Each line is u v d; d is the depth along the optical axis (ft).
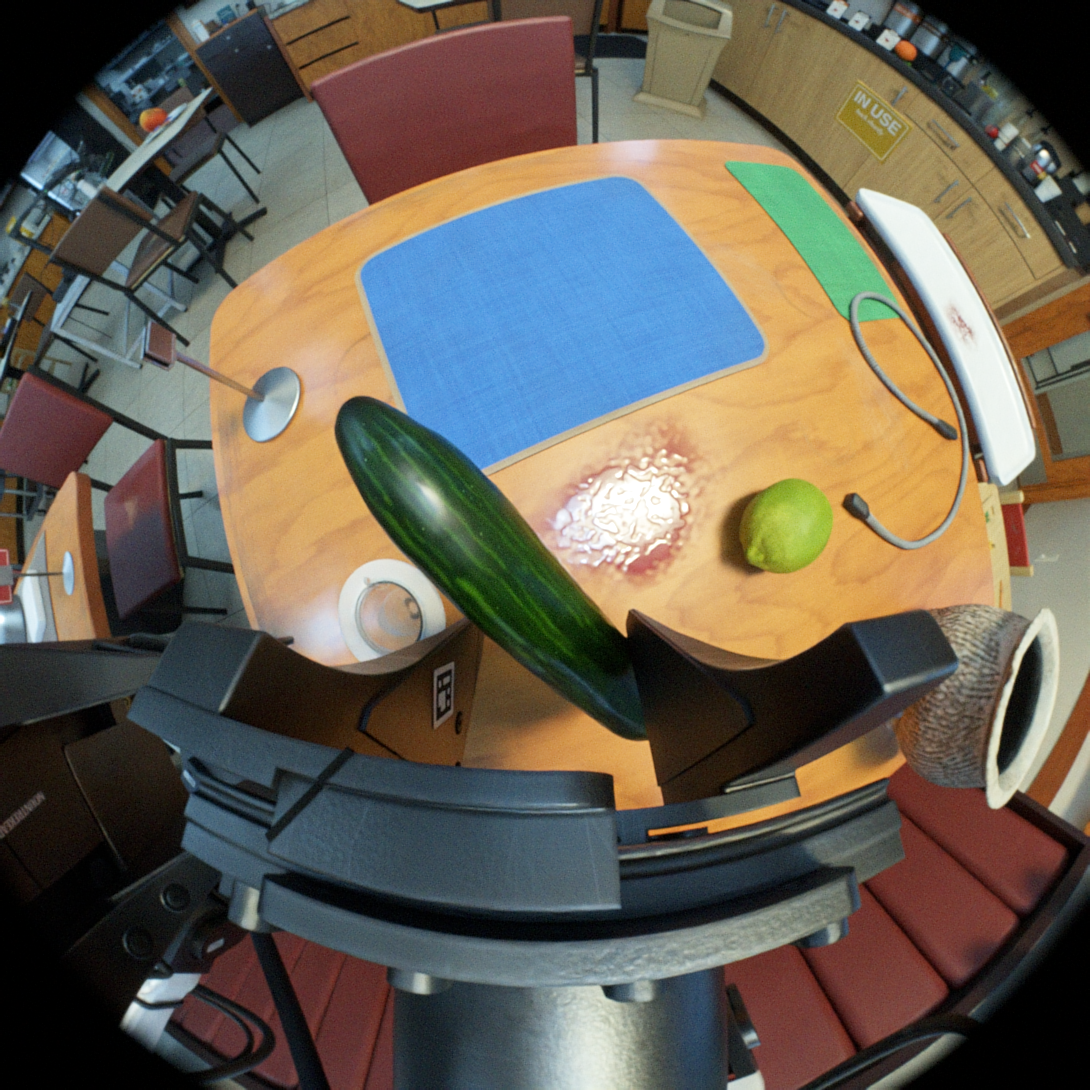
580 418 0.730
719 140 3.329
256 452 0.742
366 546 0.736
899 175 1.894
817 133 2.497
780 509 0.576
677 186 0.757
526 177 0.759
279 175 3.352
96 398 3.281
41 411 0.709
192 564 1.884
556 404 0.730
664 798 0.307
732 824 0.718
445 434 0.730
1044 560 1.867
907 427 0.740
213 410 0.746
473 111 0.916
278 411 0.719
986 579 0.728
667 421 0.740
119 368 3.287
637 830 0.178
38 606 0.684
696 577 0.733
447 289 0.738
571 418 0.730
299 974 0.952
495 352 0.734
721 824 0.718
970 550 0.730
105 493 3.232
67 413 0.908
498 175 0.759
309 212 3.309
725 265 0.750
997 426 0.812
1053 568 1.655
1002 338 0.796
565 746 0.726
